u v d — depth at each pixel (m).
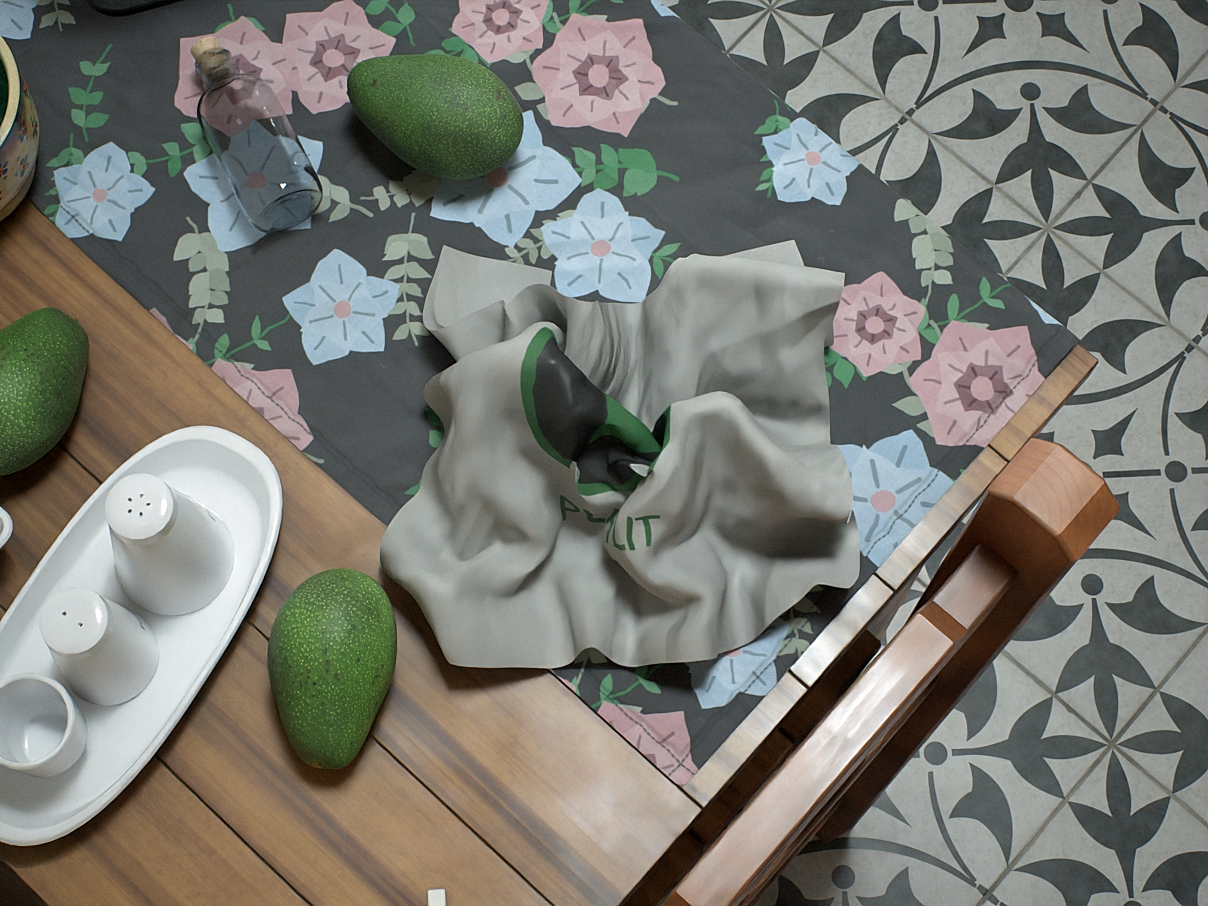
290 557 0.967
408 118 0.981
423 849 0.927
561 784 0.936
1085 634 1.747
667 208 1.023
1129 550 1.770
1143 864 1.689
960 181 1.875
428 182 1.026
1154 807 1.703
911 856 1.689
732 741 0.943
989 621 0.978
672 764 0.939
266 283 1.009
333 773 0.937
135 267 1.011
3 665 0.942
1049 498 0.845
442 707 0.947
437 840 0.928
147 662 0.932
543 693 0.949
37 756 0.927
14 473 0.979
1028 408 0.994
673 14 1.057
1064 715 1.726
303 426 0.986
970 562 0.901
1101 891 1.682
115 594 0.956
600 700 0.947
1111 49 1.918
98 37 1.049
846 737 0.854
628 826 0.931
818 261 1.016
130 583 0.932
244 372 0.995
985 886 1.682
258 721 0.944
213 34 1.050
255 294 1.007
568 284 1.010
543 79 1.045
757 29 1.921
